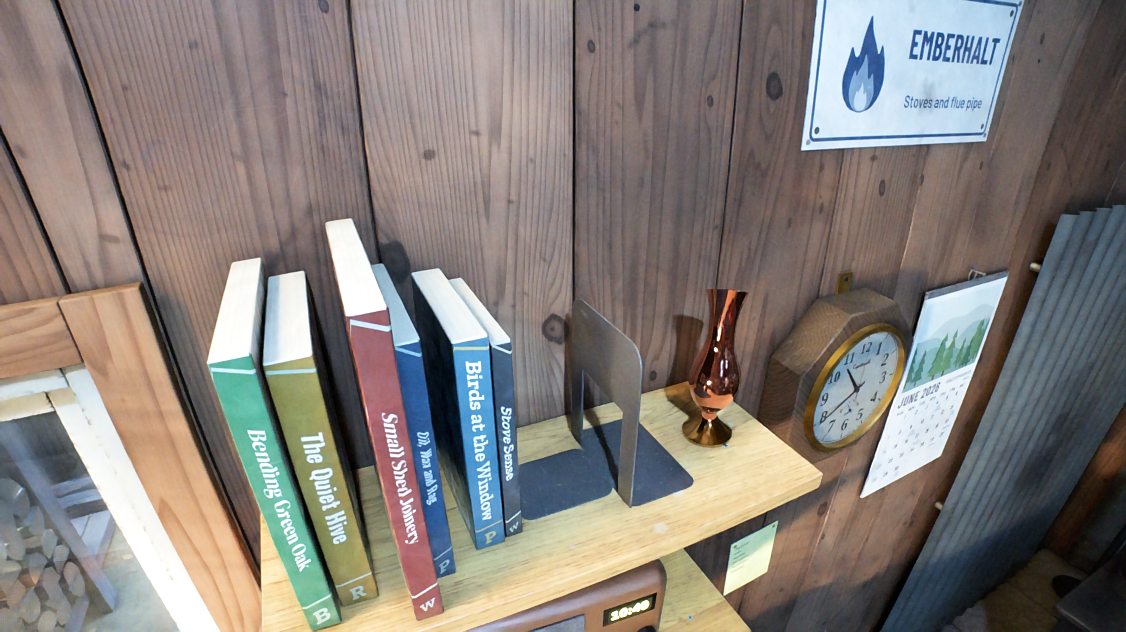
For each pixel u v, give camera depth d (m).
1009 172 0.839
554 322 0.583
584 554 0.462
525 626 0.568
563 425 0.622
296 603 0.411
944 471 1.250
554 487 0.533
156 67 0.347
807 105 0.597
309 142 0.414
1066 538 2.107
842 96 0.613
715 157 0.578
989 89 0.724
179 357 0.438
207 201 0.399
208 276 0.422
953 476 1.296
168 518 0.475
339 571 0.393
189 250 0.408
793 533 1.018
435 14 0.411
